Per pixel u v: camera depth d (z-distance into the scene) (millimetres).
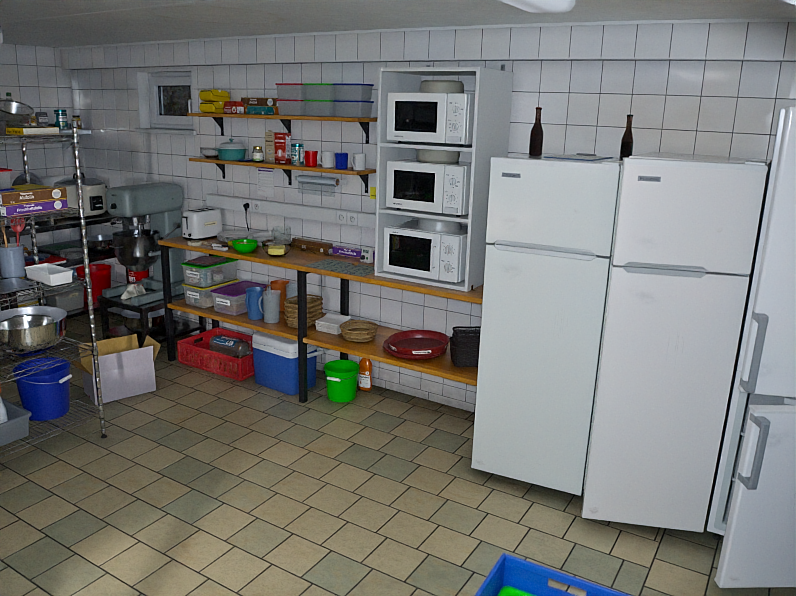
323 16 3273
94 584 2509
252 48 4271
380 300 4266
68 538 2772
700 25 2918
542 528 2948
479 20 3262
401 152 3729
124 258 4664
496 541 2851
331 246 4248
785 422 2328
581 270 2890
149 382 4218
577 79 3330
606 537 2890
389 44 3752
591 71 3286
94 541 2761
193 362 4645
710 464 2777
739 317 2601
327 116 4088
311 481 3277
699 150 3105
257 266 4767
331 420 3925
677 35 2977
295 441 3665
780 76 2866
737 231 2520
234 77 4507
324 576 2607
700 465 2787
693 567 2698
